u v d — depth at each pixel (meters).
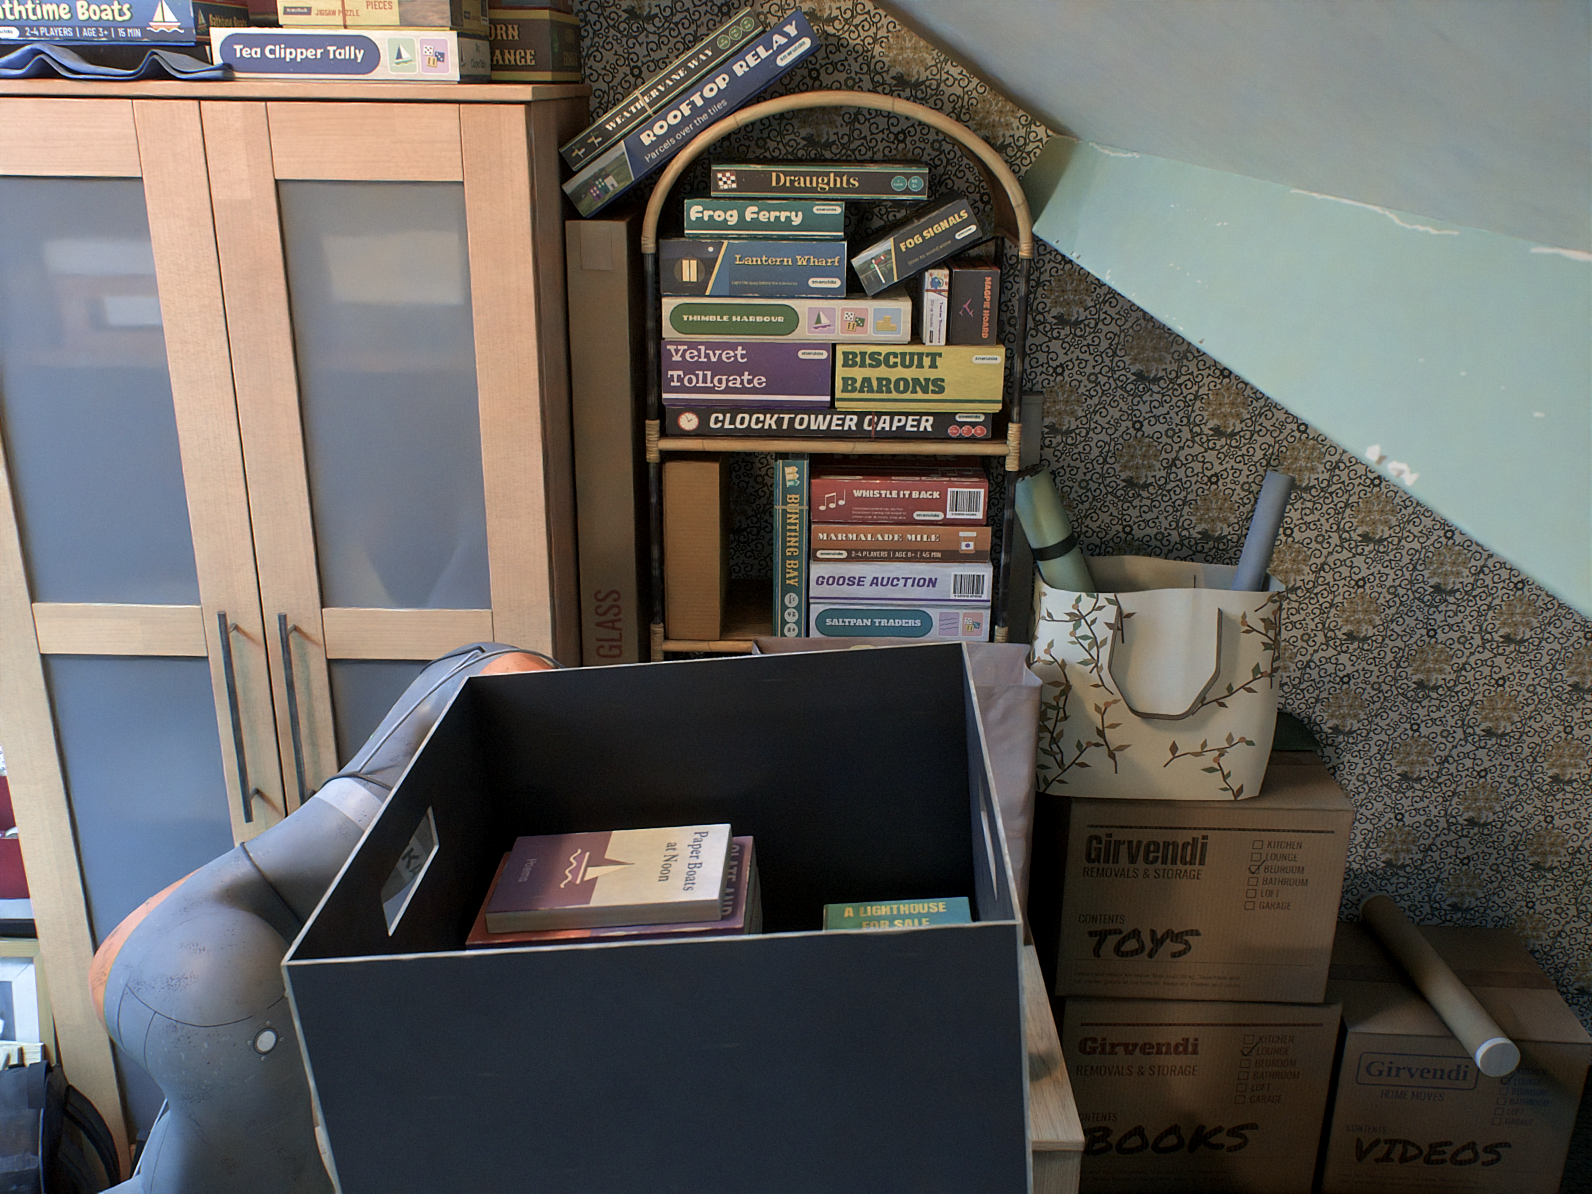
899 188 1.998
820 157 2.281
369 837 1.033
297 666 2.032
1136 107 1.307
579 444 2.123
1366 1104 2.451
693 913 1.201
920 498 2.140
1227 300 1.129
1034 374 2.396
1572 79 0.488
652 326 2.041
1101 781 2.252
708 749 1.321
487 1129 0.918
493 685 1.306
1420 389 0.780
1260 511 2.220
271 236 1.828
